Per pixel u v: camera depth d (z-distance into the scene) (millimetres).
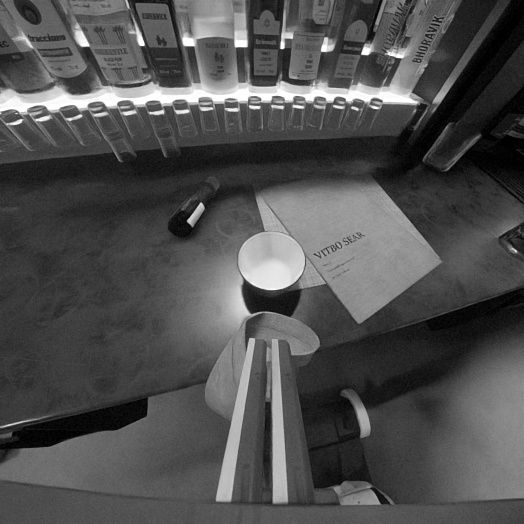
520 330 1263
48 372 186
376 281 270
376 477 823
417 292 270
